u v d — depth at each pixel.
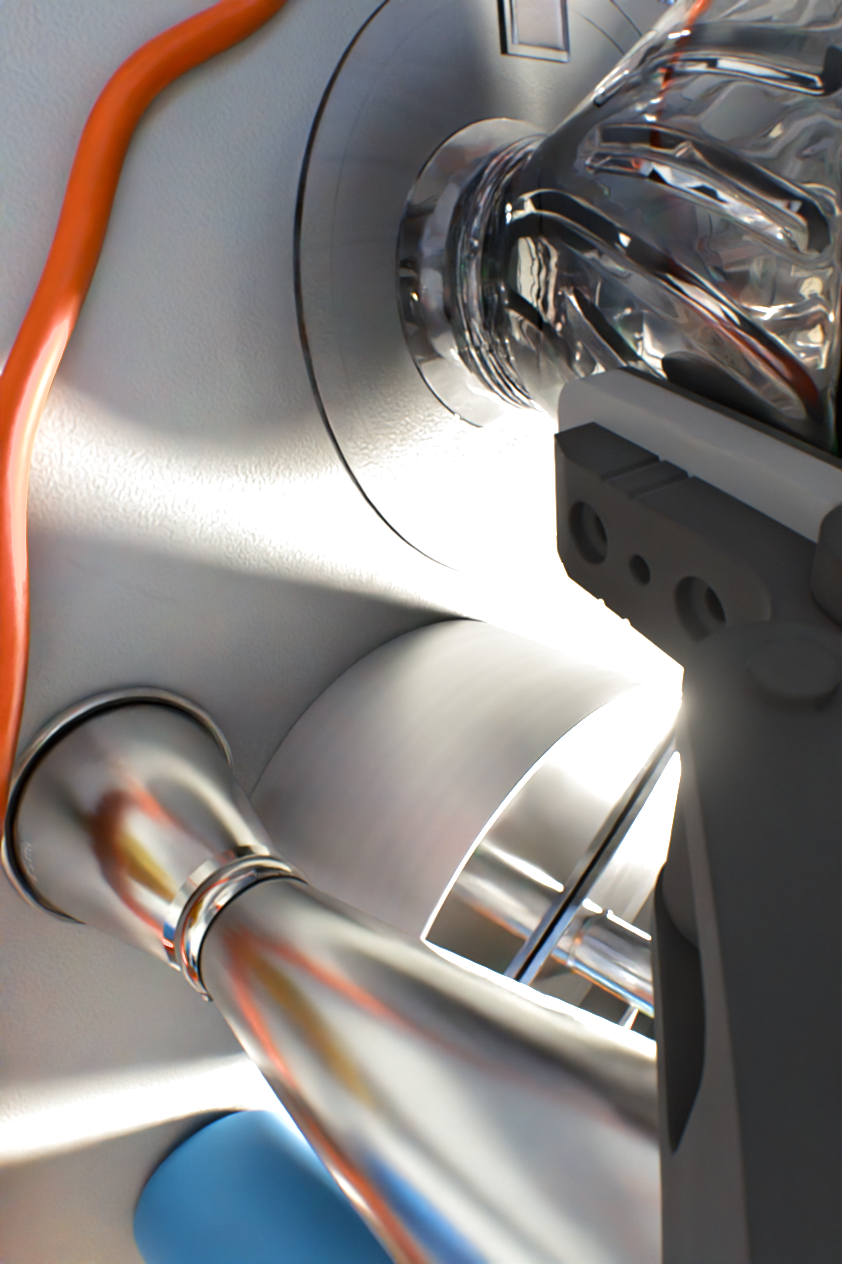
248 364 0.139
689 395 0.080
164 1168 0.167
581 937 0.163
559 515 0.088
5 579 0.108
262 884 0.110
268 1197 0.156
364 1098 0.078
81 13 0.102
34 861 0.125
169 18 0.111
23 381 0.106
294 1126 0.183
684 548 0.069
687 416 0.076
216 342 0.134
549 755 0.143
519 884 0.148
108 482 0.128
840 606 0.054
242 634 0.153
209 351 0.133
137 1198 0.171
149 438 0.130
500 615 0.203
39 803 0.125
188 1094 0.174
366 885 0.140
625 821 0.167
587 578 0.085
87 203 0.106
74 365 0.119
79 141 0.106
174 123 0.117
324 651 0.168
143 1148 0.168
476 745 0.146
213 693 0.152
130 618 0.136
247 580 0.151
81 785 0.123
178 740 0.134
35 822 0.124
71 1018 0.147
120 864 0.116
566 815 0.152
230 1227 0.152
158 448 0.132
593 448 0.081
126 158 0.114
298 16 0.125
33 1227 0.152
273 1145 0.171
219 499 0.142
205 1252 0.149
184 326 0.129
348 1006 0.086
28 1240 0.152
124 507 0.131
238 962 0.099
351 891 0.141
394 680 0.166
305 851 0.151
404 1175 0.071
